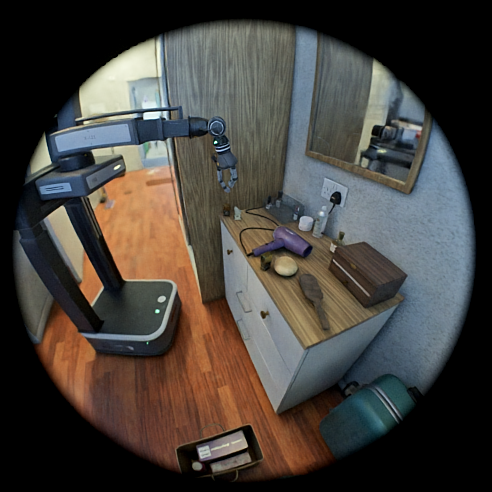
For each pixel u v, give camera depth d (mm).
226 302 1603
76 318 999
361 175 728
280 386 787
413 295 625
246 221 1066
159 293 1341
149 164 5436
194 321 1458
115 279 1309
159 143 8885
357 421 588
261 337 891
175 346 1297
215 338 1353
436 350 554
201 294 1529
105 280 1307
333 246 814
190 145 940
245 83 866
